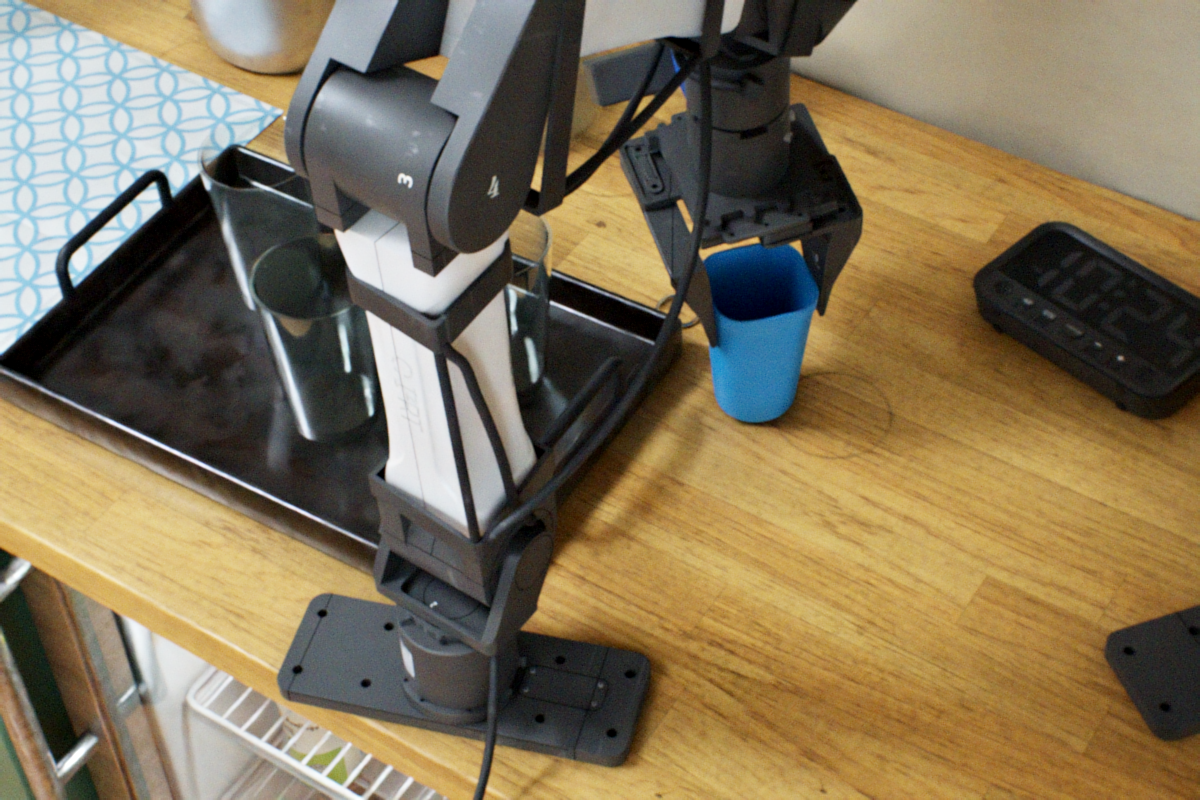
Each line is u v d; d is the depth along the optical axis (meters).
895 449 1.280
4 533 1.278
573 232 1.425
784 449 1.284
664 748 1.138
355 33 0.886
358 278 0.945
